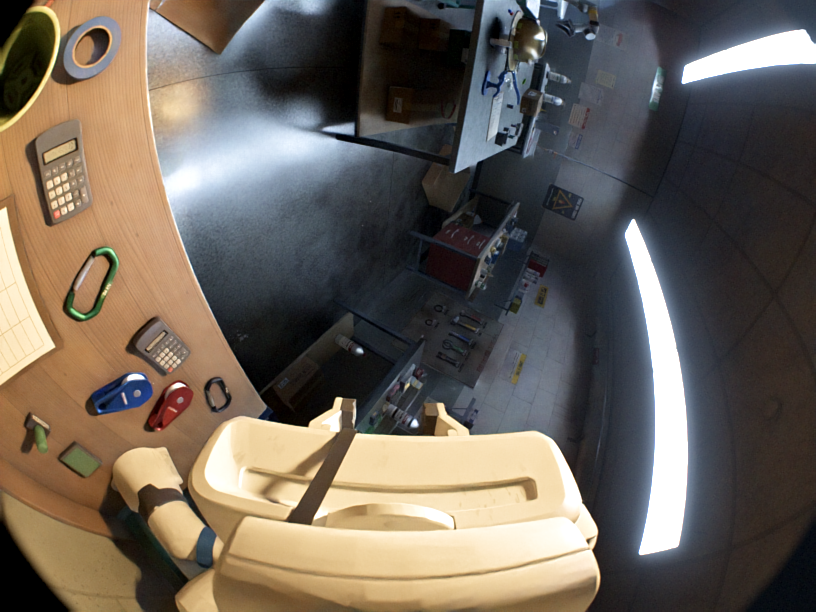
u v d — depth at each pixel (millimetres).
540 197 4169
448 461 128
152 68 546
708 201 1601
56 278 171
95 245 222
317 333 2468
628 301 3058
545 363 2718
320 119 1458
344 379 2377
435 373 2533
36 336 139
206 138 938
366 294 3011
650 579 509
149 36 444
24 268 113
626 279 3403
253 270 1543
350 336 2628
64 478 151
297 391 1835
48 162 110
